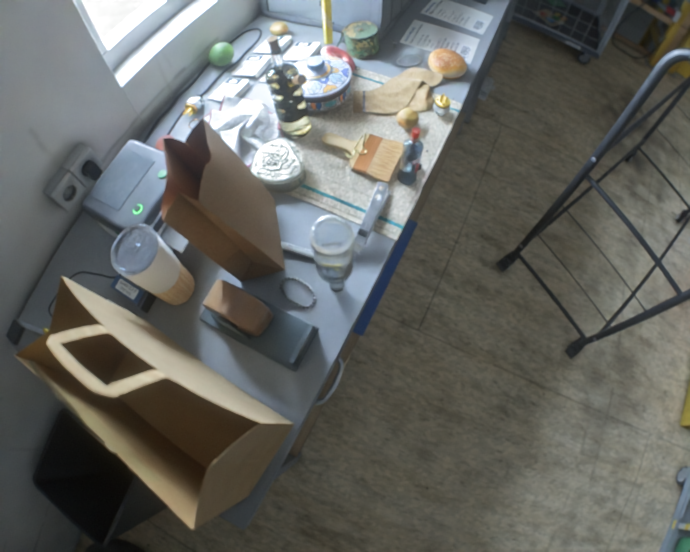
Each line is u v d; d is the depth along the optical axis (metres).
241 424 0.649
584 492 1.290
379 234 0.775
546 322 1.564
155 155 0.690
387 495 1.337
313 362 0.689
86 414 0.419
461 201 1.775
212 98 0.915
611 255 1.672
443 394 1.473
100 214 0.648
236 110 0.862
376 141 0.829
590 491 1.289
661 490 1.245
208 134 0.520
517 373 1.492
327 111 0.889
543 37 2.290
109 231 0.733
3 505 0.748
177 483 0.443
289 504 1.328
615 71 2.198
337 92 0.819
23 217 0.655
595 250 1.682
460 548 1.245
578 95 2.069
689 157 1.928
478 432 1.414
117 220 0.640
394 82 0.920
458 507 1.309
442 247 1.693
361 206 0.794
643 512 1.218
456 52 0.916
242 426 0.647
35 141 0.607
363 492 1.343
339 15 0.950
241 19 1.017
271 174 0.773
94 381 0.322
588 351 1.511
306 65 0.805
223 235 0.611
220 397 0.457
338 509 1.320
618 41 2.366
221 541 1.264
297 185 0.800
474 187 1.803
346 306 0.724
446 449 1.395
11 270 0.668
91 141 0.757
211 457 0.626
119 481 1.228
